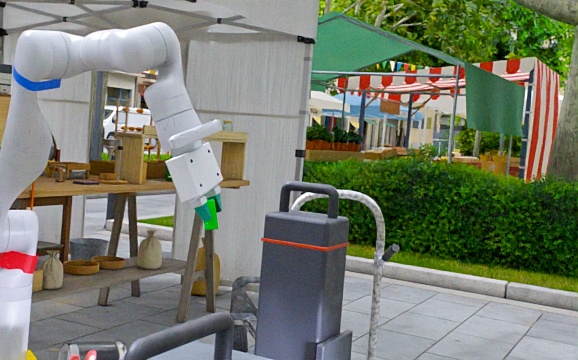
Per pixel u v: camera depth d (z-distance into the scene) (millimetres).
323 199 7655
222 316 872
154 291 5309
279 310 1131
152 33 1205
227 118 5519
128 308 4780
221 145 5544
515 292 6039
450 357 4270
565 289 6027
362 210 7425
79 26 6186
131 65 1197
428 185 7159
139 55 1185
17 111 1458
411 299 5735
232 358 900
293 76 5264
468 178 7006
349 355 1180
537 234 6642
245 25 5390
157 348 756
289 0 4778
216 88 5562
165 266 4689
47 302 4793
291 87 5272
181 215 5712
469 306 5668
